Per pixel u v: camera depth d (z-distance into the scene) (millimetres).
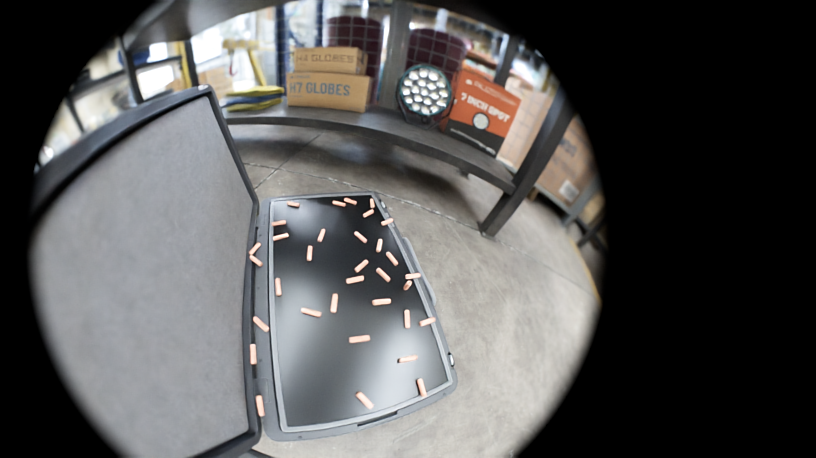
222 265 235
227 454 91
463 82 330
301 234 371
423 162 752
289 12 598
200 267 183
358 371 217
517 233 482
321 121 444
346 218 404
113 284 71
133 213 97
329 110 535
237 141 852
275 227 382
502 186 334
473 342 265
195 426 87
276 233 372
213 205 236
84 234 53
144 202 110
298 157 697
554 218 630
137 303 89
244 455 148
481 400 184
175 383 94
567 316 233
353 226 389
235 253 284
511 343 243
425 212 510
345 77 452
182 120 160
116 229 80
